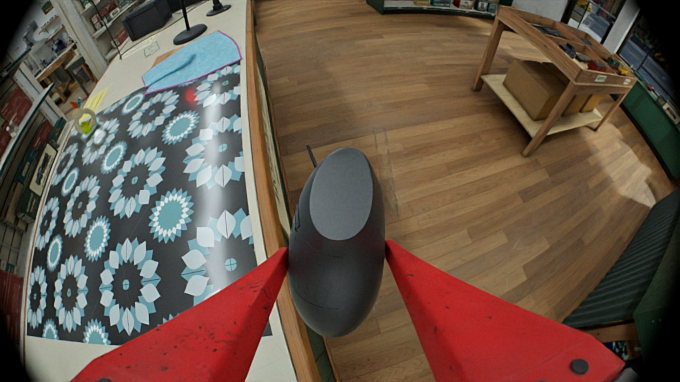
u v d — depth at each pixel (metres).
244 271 0.271
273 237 0.291
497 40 1.342
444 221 1.258
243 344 0.059
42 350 0.171
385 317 1.043
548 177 1.355
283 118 1.676
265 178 0.333
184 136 0.385
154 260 0.277
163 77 0.505
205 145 0.370
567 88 0.896
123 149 0.389
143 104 0.459
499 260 1.123
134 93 0.495
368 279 0.108
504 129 1.575
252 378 0.210
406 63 1.978
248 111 0.404
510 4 2.496
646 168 1.337
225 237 0.292
